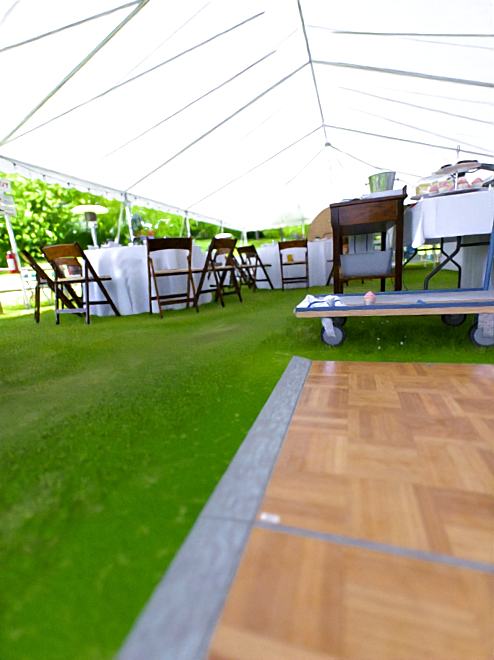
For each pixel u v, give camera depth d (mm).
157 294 3070
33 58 3706
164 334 2177
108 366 1577
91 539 540
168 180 7999
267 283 5745
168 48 4350
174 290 3662
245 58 5109
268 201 13636
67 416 1035
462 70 4988
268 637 368
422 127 7258
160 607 416
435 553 455
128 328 2661
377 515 529
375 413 873
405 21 4315
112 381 1346
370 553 463
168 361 1582
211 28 4334
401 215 2148
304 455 709
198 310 3252
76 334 2568
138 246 3469
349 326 2063
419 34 4473
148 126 5696
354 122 7967
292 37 5116
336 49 5332
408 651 345
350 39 4983
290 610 395
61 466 759
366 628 370
